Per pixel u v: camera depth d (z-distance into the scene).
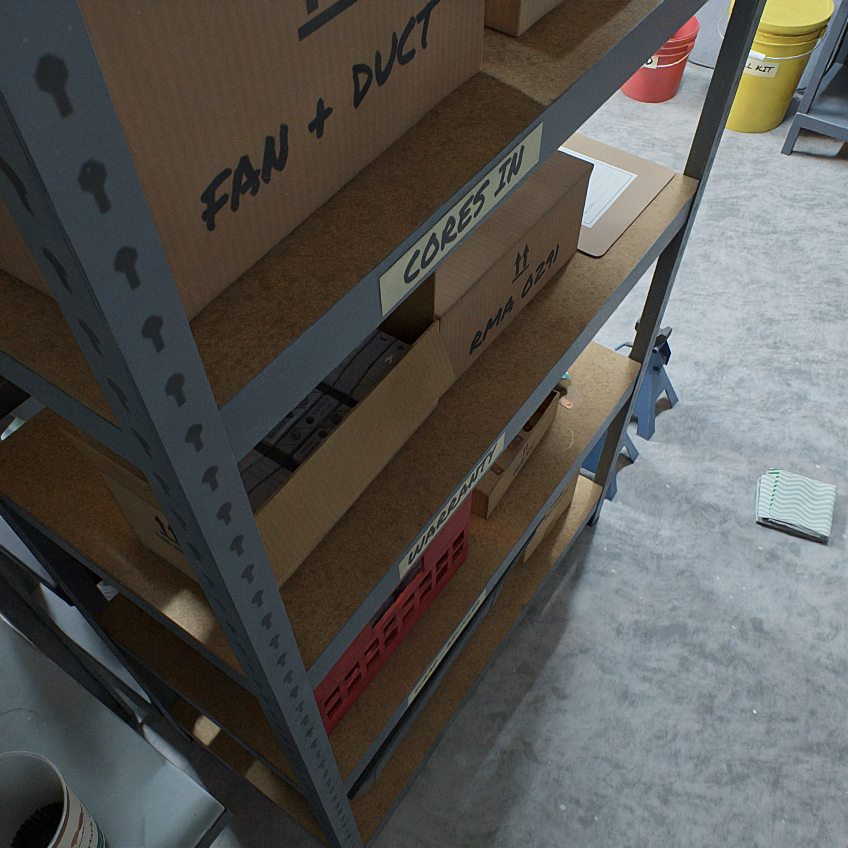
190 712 1.506
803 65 2.643
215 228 0.448
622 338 2.231
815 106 2.630
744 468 1.967
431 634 1.161
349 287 0.483
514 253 0.890
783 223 2.516
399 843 1.479
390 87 0.532
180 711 1.507
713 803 1.516
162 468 0.424
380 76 0.516
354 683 1.079
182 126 0.395
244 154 0.440
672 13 0.723
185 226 0.427
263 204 0.474
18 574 1.653
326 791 0.972
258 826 1.499
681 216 1.139
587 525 1.875
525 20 0.651
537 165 0.629
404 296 0.545
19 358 0.459
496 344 0.971
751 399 2.096
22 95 0.256
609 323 2.266
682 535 1.857
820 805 1.514
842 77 2.729
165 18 0.360
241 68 0.410
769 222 2.519
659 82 2.857
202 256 0.449
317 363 0.490
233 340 0.458
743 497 1.917
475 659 1.561
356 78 0.495
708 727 1.599
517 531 1.261
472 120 0.587
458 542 1.163
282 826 1.499
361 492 0.842
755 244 2.459
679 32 2.900
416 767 1.443
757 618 1.734
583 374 1.455
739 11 0.983
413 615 1.138
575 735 1.591
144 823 0.695
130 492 0.693
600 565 1.812
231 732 1.091
